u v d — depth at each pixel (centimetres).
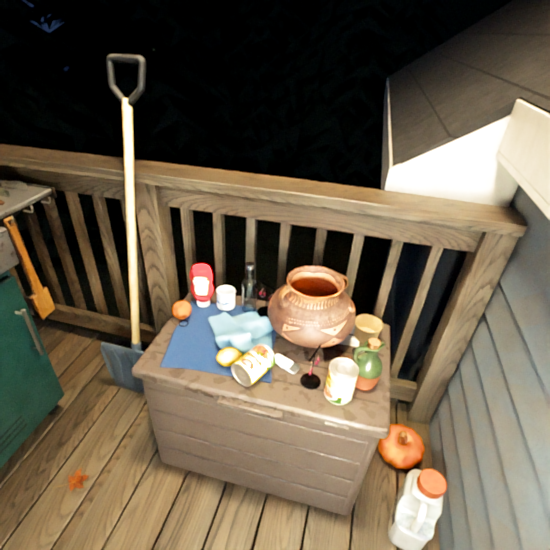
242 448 116.4
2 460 124.5
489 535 91.6
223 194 125.2
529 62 120.3
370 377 99.0
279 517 125.2
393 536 117.3
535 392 84.3
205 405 108.6
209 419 112.1
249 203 124.6
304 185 119.0
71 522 121.2
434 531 122.8
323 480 114.6
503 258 109.6
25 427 132.2
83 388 166.6
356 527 123.2
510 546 81.3
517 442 87.6
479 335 122.8
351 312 111.1
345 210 112.4
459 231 111.3
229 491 131.8
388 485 135.3
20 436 130.6
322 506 124.6
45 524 120.3
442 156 114.0
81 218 154.8
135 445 144.8
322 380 106.3
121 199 141.8
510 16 213.8
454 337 129.3
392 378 155.0
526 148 89.5
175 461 133.1
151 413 119.9
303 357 113.5
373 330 123.5
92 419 153.5
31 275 124.6
